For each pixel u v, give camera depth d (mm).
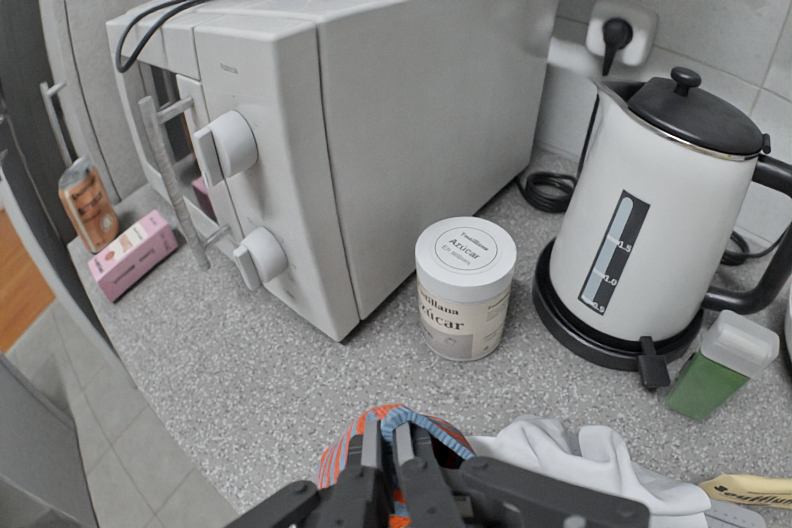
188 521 793
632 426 338
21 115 657
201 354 310
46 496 445
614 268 326
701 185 267
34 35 567
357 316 346
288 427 287
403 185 328
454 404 331
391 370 344
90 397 915
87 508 623
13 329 901
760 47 417
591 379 367
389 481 133
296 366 327
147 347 297
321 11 189
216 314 344
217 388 293
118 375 1022
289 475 260
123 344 289
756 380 386
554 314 387
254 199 262
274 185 235
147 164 402
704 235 294
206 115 236
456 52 306
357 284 327
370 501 99
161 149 224
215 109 223
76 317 735
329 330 327
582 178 346
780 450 329
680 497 237
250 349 328
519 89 440
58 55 268
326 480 202
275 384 310
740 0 394
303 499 97
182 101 227
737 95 468
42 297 1086
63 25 227
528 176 533
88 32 271
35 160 800
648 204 286
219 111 222
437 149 350
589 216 330
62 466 605
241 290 370
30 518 367
